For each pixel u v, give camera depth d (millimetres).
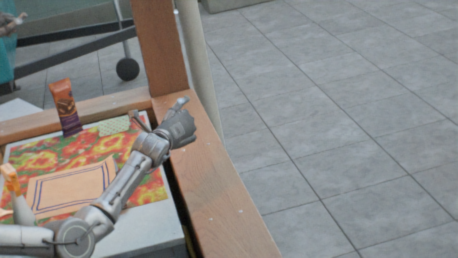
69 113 2327
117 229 1739
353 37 5899
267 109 4799
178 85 2507
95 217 1538
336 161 3937
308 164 3964
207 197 1769
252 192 3786
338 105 4656
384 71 5067
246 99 5032
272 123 4574
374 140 4098
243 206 1697
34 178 2094
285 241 3300
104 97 2597
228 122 4714
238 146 4345
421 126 4143
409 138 4029
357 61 5349
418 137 4020
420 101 4475
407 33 5755
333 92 4869
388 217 3321
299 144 4220
